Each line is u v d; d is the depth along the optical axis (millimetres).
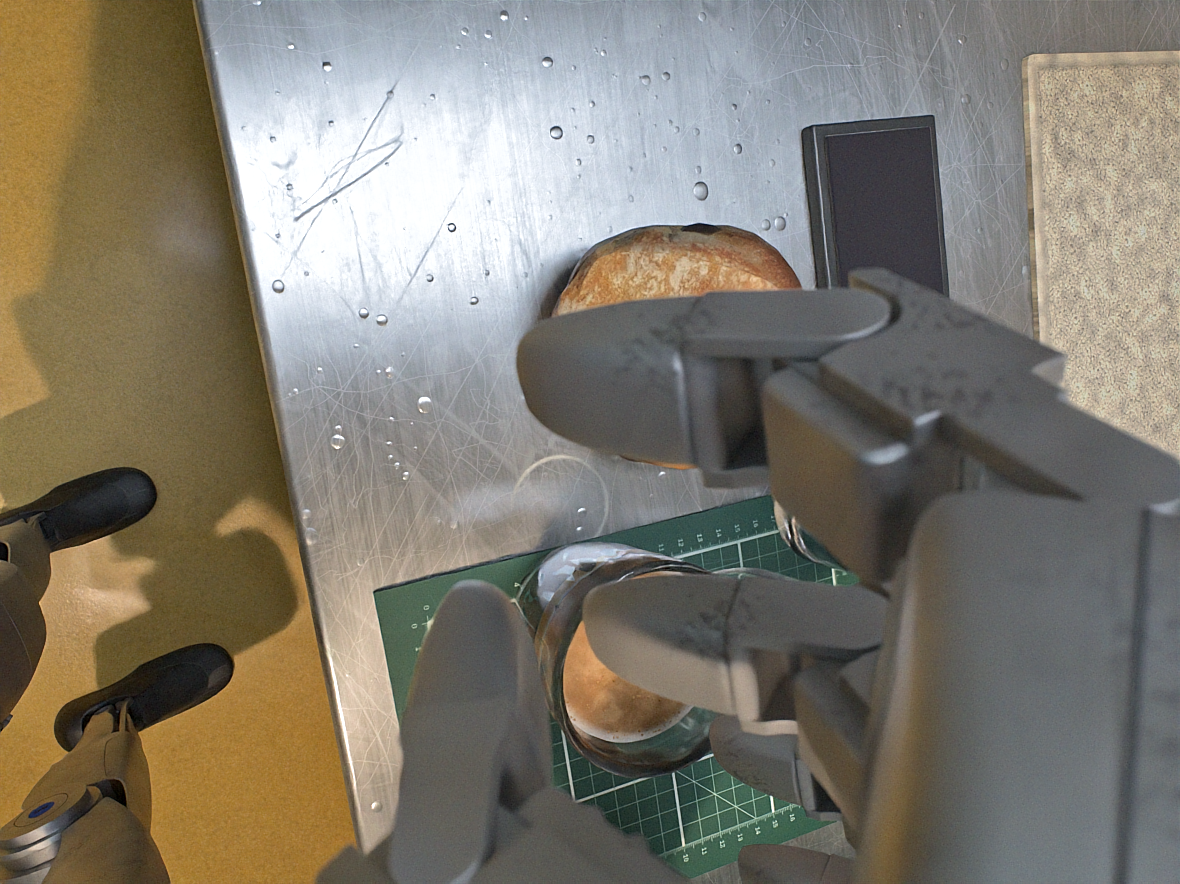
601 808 431
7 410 1064
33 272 1061
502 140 389
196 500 1144
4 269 1051
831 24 439
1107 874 60
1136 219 511
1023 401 101
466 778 109
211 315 1130
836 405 114
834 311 126
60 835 764
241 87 352
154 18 1080
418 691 123
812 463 116
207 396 1137
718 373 132
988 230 482
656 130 413
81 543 1085
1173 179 518
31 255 1059
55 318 1073
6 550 882
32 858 759
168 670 1123
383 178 374
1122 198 506
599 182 406
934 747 70
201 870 1186
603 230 408
